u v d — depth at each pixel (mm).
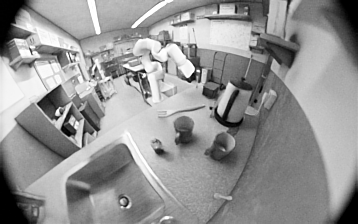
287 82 200
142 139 367
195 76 3145
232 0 944
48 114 344
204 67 2837
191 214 147
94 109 1446
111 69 3694
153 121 454
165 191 207
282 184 57
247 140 348
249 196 108
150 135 386
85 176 209
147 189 309
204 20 1847
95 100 1400
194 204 175
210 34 2035
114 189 268
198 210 158
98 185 253
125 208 205
